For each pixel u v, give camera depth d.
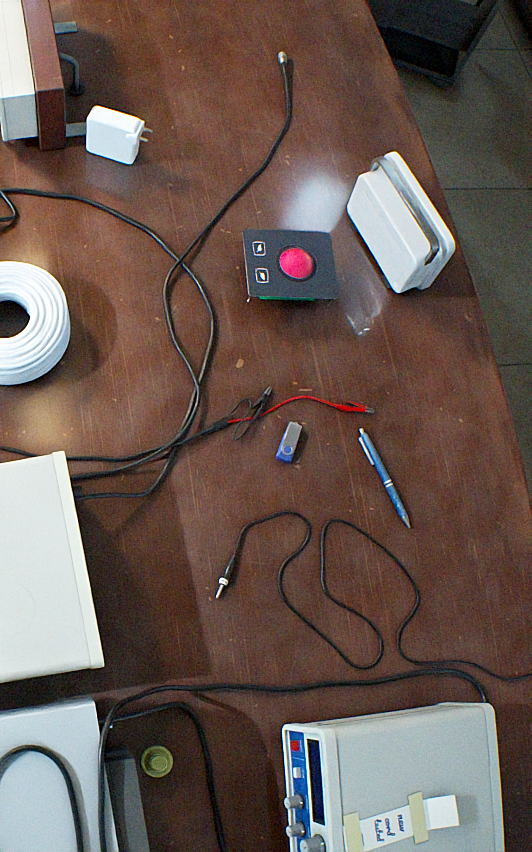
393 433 0.864
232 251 0.935
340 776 0.669
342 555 0.842
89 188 0.975
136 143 0.924
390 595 0.826
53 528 0.784
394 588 0.827
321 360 0.892
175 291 0.931
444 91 1.935
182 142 0.977
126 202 0.965
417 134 0.946
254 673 0.827
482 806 0.676
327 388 0.884
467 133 1.898
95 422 0.906
